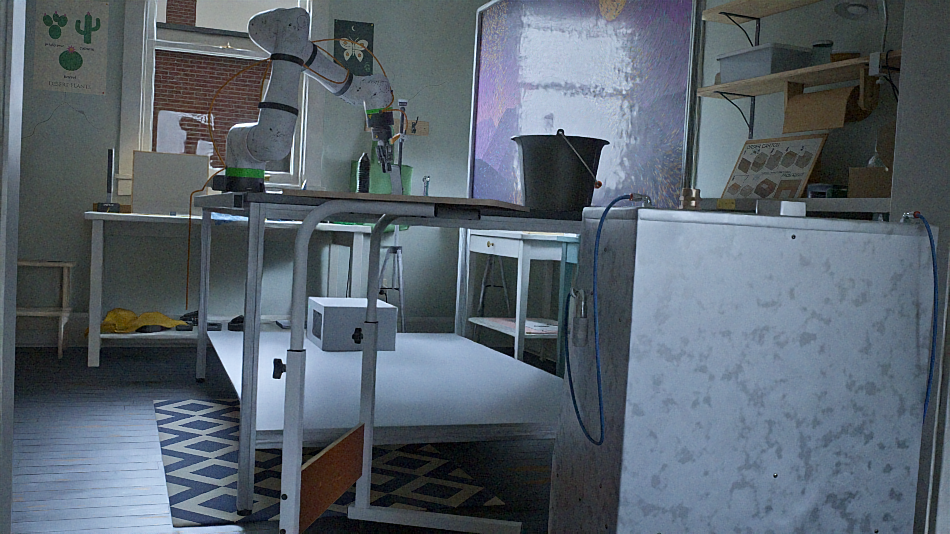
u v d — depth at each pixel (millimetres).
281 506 1683
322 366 3298
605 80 3188
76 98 4746
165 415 3344
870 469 1241
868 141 3104
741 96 3705
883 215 2185
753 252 1189
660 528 1190
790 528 1224
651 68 2900
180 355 4727
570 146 2775
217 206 2726
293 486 1677
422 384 3051
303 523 1780
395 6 5340
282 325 4890
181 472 2642
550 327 4755
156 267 4953
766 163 3362
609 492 1211
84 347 4805
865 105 2952
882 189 2209
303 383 1686
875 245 1221
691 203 1196
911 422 1248
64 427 3100
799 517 1226
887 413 1240
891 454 1245
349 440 2063
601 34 3227
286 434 1675
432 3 5422
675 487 1191
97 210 4592
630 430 1174
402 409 2637
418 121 5422
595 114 3251
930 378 1227
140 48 4827
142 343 4934
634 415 1174
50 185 4730
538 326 4772
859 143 3142
